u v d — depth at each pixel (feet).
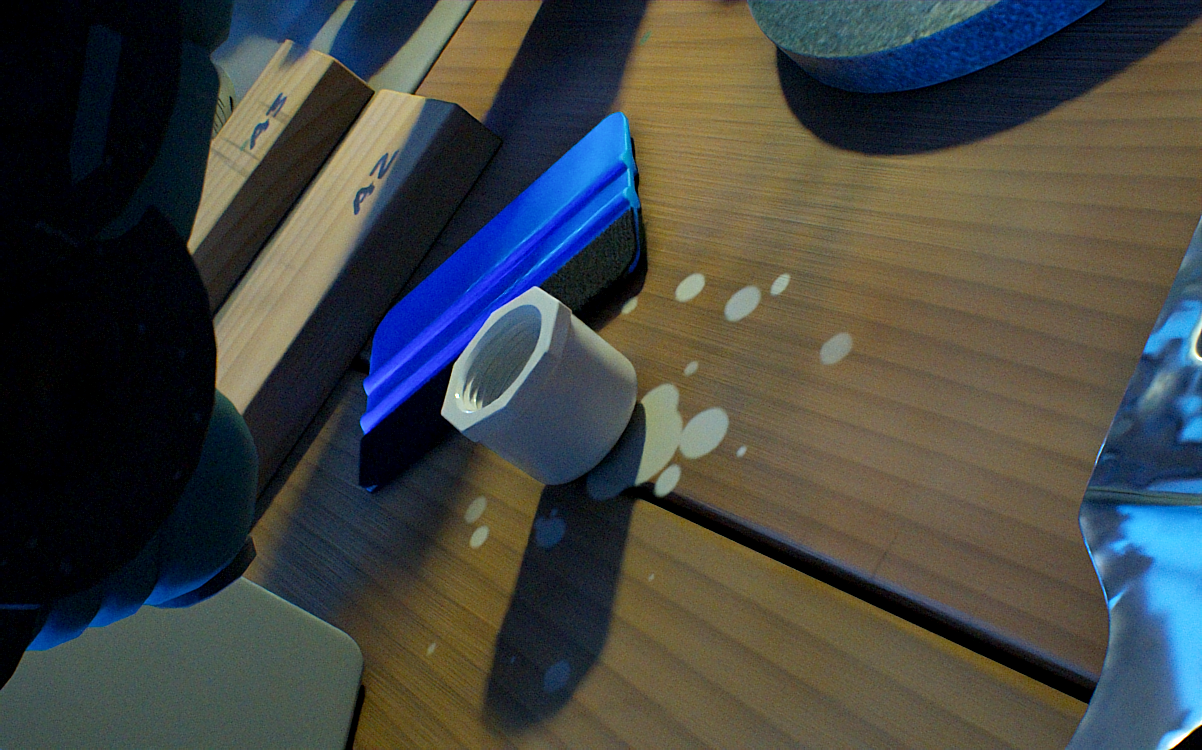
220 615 1.473
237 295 2.271
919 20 1.372
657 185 1.638
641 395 1.470
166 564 0.427
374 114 2.059
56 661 1.369
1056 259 1.193
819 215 1.422
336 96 2.284
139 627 1.424
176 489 0.258
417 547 1.603
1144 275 1.127
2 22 0.226
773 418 1.324
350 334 1.903
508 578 1.468
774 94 1.573
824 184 1.441
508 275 1.720
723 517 1.309
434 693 1.457
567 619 1.377
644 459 1.414
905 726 1.070
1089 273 1.164
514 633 1.419
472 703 1.410
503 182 1.880
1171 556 0.918
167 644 1.432
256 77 2.704
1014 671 1.039
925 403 1.211
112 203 0.242
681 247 1.549
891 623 1.125
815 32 1.476
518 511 1.512
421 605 1.545
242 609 1.488
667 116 1.695
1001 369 1.175
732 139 1.584
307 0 2.724
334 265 1.906
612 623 1.333
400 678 1.506
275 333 1.923
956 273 1.261
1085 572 1.033
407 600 1.566
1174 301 1.051
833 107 1.492
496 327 1.472
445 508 1.604
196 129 0.255
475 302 1.740
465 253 1.814
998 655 1.088
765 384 1.354
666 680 1.253
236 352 1.975
